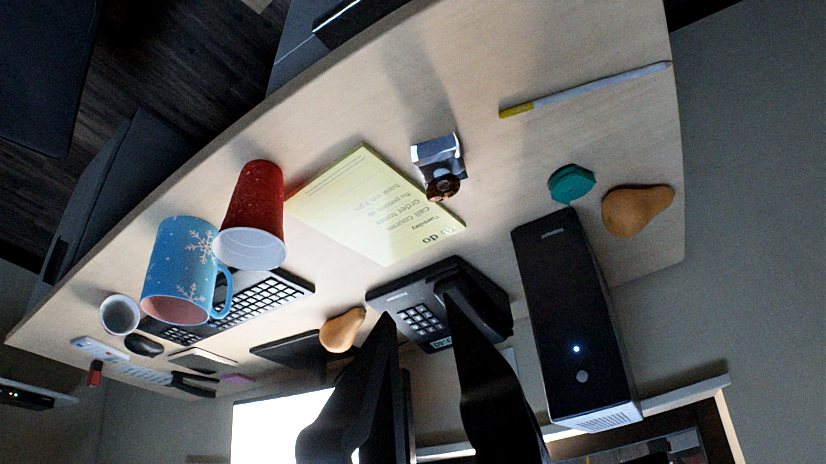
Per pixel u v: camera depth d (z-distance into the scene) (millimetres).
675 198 570
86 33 563
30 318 811
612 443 777
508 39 358
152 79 1133
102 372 1162
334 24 424
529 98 416
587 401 444
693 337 678
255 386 1259
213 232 559
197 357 972
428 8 331
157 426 1534
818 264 586
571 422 481
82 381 1866
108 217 1010
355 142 457
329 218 552
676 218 616
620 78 384
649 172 519
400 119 434
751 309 631
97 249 608
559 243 554
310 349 951
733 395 592
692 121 849
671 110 427
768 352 584
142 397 1702
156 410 1586
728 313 654
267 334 897
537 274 553
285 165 478
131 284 689
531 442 112
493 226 605
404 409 777
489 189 536
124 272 653
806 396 525
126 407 1761
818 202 622
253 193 429
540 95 413
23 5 493
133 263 631
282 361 1018
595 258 642
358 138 452
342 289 738
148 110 1228
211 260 542
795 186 657
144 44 1031
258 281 666
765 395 561
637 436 753
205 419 1370
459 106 423
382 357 174
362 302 785
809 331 557
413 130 447
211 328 821
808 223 620
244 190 432
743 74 808
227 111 1275
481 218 587
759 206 689
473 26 346
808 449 496
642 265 743
